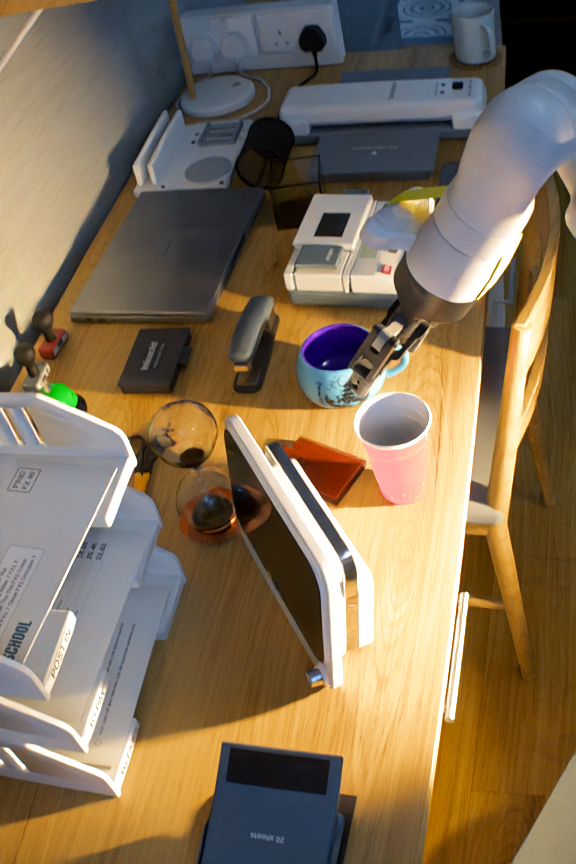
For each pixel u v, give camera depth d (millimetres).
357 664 939
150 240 1473
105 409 1258
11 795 897
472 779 1583
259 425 1189
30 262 1401
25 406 880
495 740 1625
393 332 847
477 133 699
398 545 1029
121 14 1644
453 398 1163
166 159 1635
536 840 1201
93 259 1507
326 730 895
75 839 855
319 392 1152
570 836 1196
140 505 956
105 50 1595
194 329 1339
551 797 1239
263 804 795
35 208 1407
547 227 1286
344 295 1293
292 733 899
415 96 1552
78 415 875
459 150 1544
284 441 1163
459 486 1069
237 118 1737
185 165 1628
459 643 1008
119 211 1593
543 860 1180
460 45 1720
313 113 1589
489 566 1876
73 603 912
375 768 860
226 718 921
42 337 1391
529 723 1634
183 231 1474
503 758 1599
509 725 1639
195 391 1251
